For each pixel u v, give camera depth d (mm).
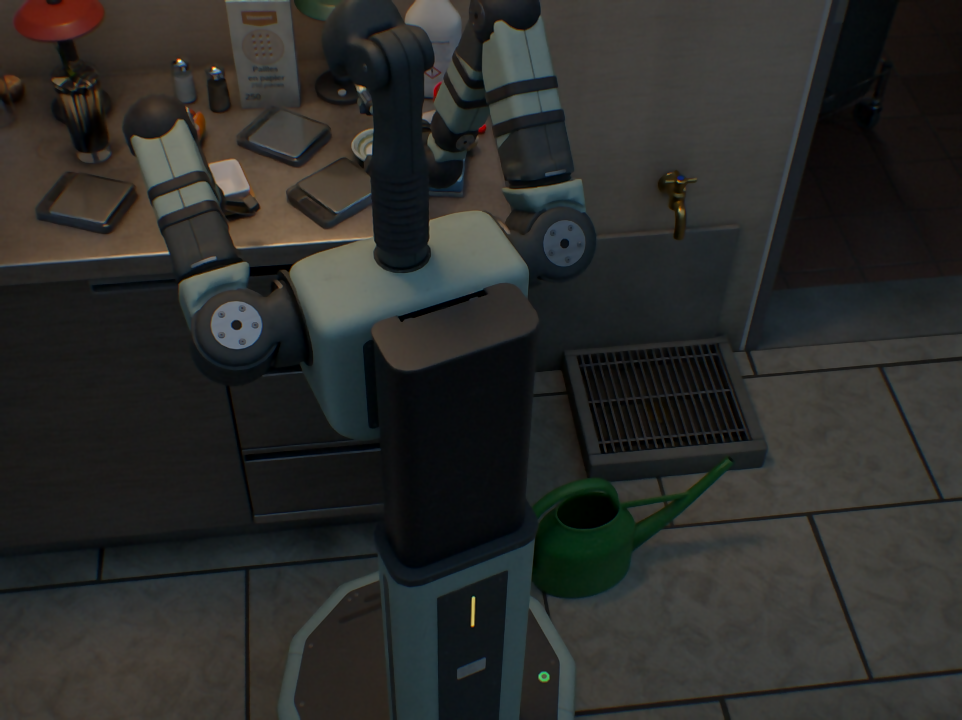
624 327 2951
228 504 2499
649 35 2384
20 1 2173
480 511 1613
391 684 1922
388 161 1384
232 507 2508
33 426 2261
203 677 2472
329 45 1345
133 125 1564
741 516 2750
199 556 2663
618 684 2472
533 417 2936
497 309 1427
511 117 1587
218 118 2213
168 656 2502
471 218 1567
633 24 2362
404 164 1385
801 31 2420
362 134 2152
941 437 2909
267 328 1486
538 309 2871
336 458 2435
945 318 3171
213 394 2258
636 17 2351
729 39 2413
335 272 1497
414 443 1454
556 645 2253
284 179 2102
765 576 2647
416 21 2149
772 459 2858
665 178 2641
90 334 2112
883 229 3399
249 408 2298
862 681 2486
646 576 2643
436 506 1561
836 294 3225
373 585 2332
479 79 1662
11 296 2028
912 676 2494
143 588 2608
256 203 1928
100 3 2115
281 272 1528
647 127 2545
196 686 2458
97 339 2122
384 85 1309
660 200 2694
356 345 1467
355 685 2194
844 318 3167
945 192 3510
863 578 2646
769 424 2929
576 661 2505
